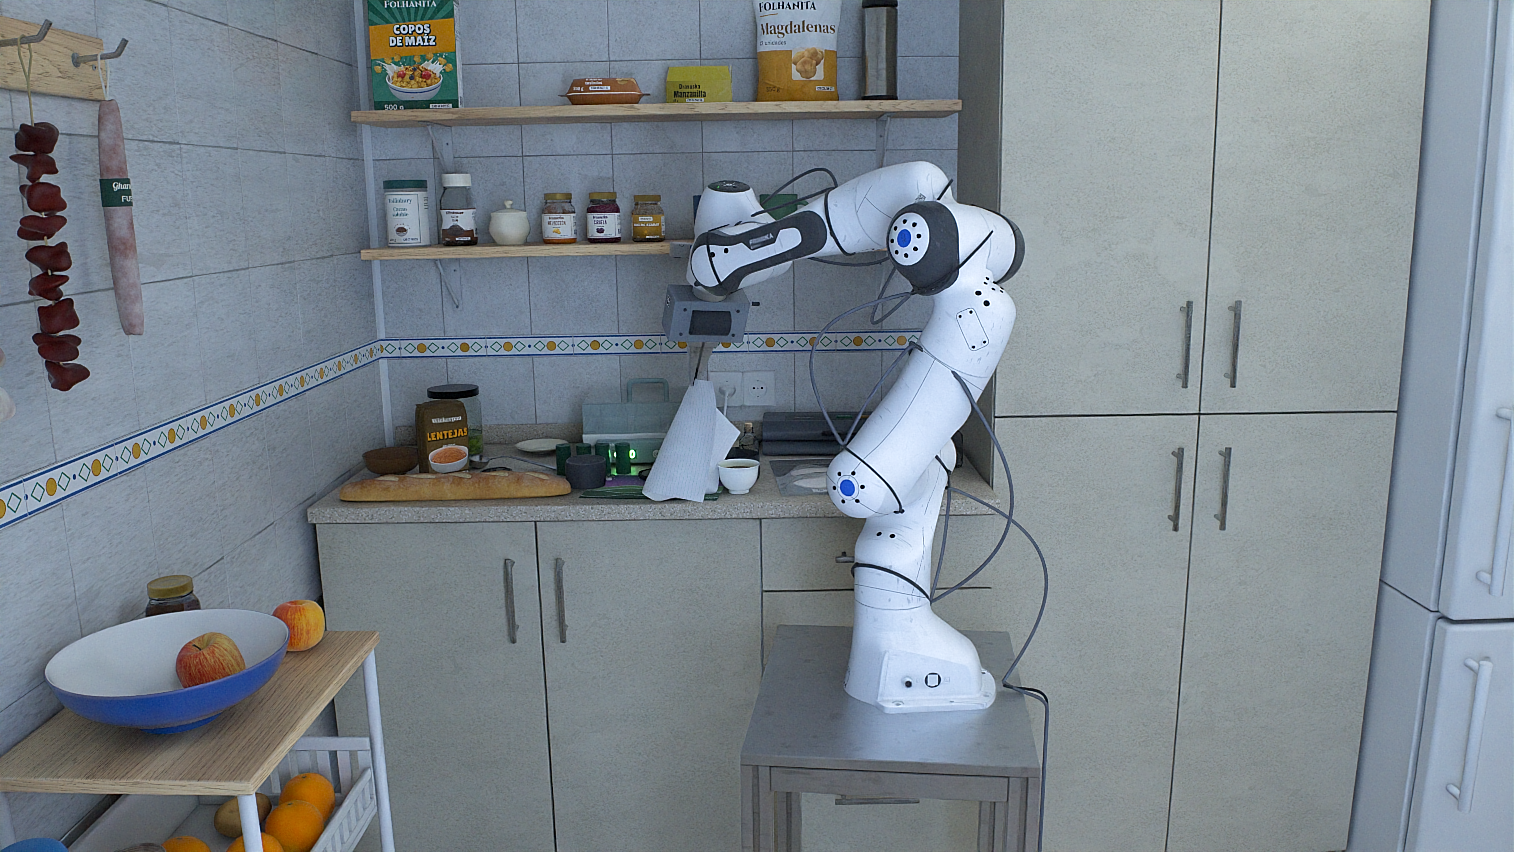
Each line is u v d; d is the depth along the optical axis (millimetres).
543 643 2348
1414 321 2101
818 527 2103
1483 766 2054
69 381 1265
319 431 2204
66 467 1366
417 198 2370
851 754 1469
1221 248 2086
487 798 2217
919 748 1481
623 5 2423
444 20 2299
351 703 2176
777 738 1517
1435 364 2035
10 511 1255
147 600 1553
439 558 2115
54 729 1276
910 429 1508
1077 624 2237
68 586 1367
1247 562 2211
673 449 2017
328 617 2139
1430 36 2016
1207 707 2274
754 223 1770
